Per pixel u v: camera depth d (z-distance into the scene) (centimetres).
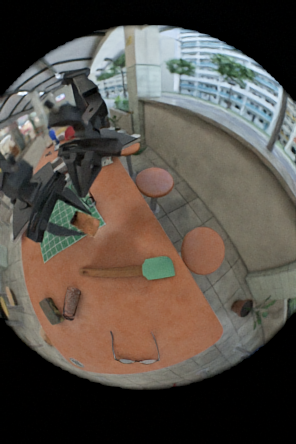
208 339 12.5
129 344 14.2
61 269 25.8
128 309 21.2
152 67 70.5
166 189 78.4
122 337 15.7
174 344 13.7
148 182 82.5
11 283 52.6
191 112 67.5
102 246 30.4
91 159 17.5
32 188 12.8
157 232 32.3
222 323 50.5
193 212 118.2
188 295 22.5
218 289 74.0
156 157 169.1
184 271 26.2
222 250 54.6
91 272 25.6
